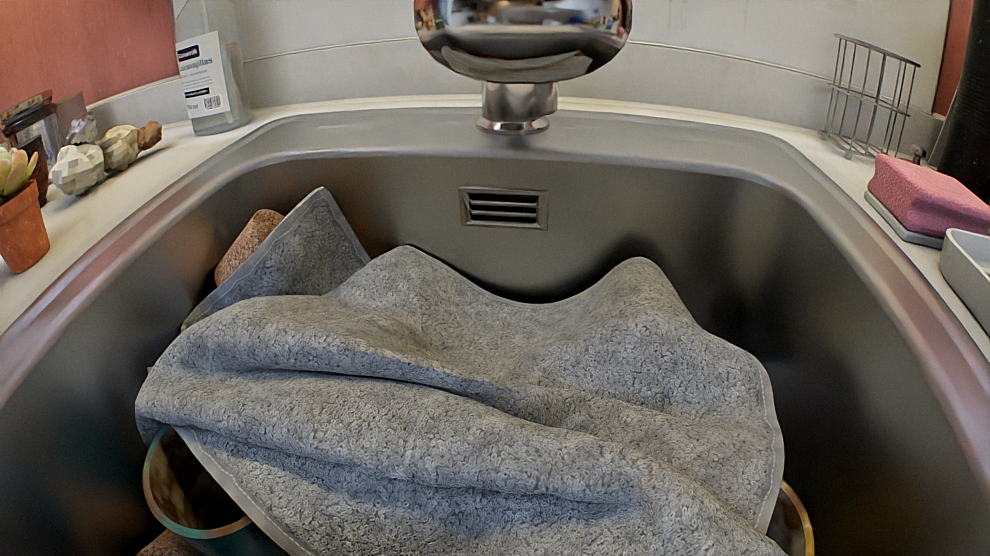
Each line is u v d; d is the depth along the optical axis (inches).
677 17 13.16
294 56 15.48
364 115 14.21
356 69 15.68
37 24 14.31
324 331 7.21
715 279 12.04
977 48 7.07
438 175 11.58
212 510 7.60
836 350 7.29
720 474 5.86
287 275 9.82
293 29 14.88
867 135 13.24
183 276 9.22
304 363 7.06
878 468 5.19
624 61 14.38
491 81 4.83
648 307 8.99
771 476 5.72
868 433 5.73
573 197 11.43
